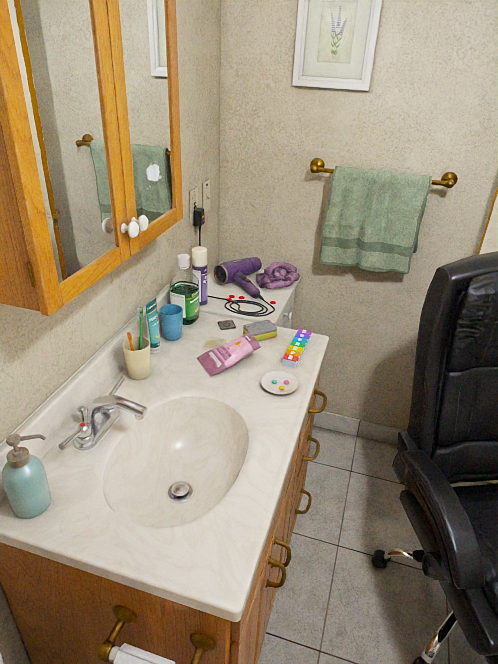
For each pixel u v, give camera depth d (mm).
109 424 1179
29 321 1018
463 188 1701
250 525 965
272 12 1613
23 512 944
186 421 1325
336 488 2091
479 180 1674
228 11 1650
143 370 1336
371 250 1817
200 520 971
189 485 1224
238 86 1757
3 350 961
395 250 1798
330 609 1649
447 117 1611
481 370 1397
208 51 1620
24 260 818
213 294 1847
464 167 1668
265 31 1646
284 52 1660
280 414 1250
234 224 2024
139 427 1232
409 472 1335
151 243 1483
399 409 2229
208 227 1926
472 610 1178
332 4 1550
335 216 1794
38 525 947
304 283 2061
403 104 1631
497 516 1397
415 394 1458
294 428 1205
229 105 1798
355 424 2335
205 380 1359
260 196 1932
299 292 2089
